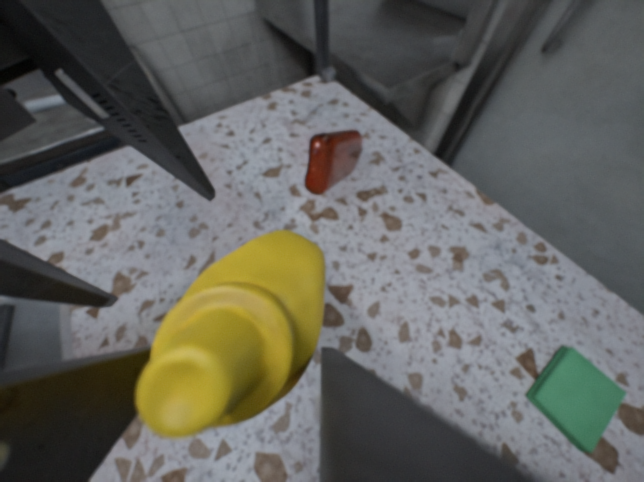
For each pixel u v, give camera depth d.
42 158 0.594
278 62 1.185
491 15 0.531
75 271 0.393
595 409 0.268
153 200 0.466
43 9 0.072
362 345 0.323
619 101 0.479
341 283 0.368
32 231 0.437
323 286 0.098
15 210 0.464
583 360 0.292
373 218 0.428
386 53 0.659
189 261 0.396
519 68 0.588
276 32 1.083
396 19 0.773
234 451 0.271
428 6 0.820
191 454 0.271
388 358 0.314
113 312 0.357
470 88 0.647
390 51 0.664
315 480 0.257
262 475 0.260
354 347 0.322
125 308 0.359
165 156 0.114
